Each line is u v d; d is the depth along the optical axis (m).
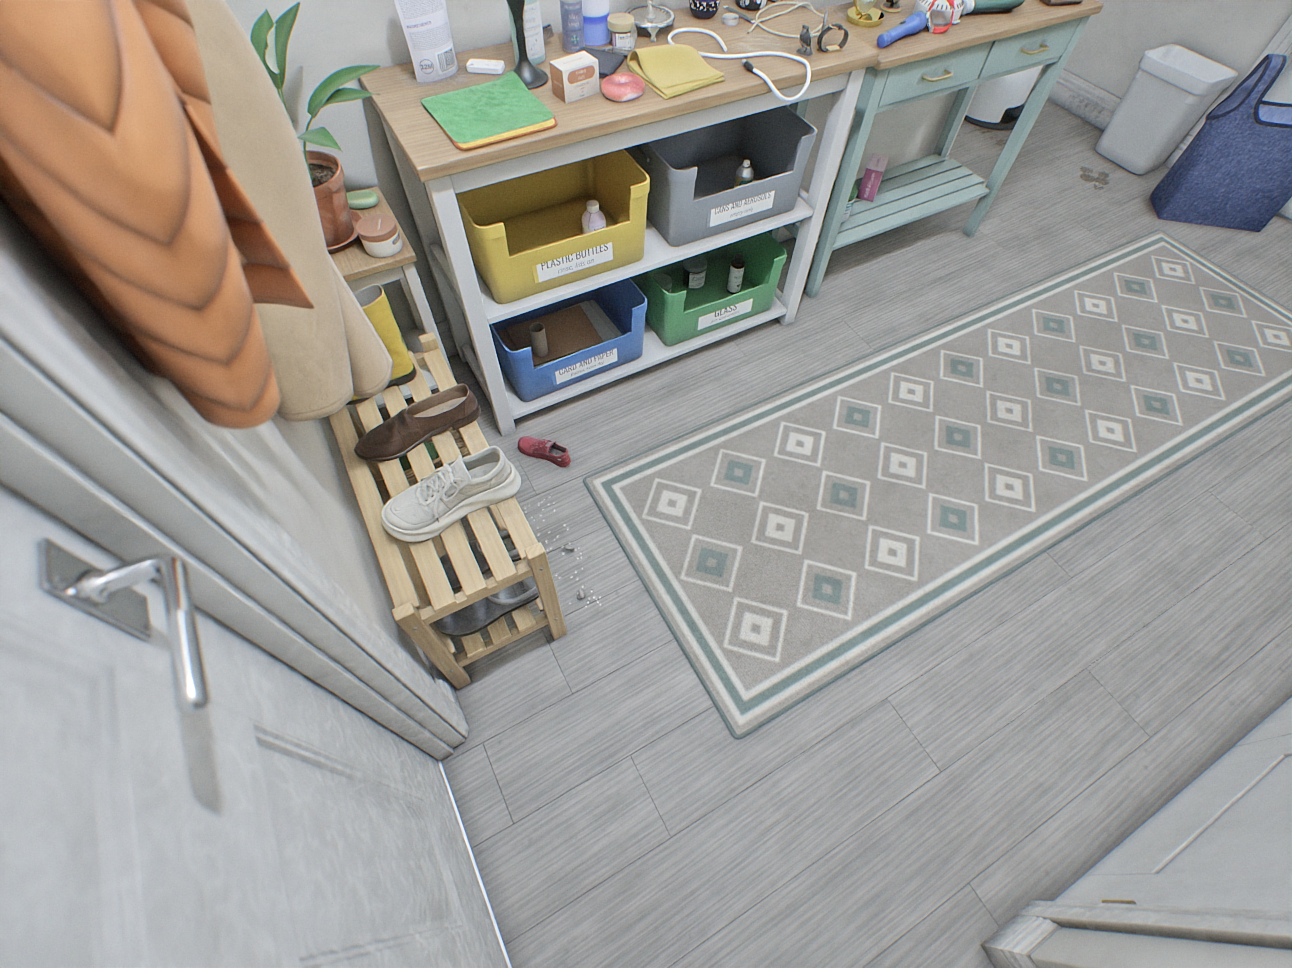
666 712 1.392
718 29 1.466
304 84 1.277
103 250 0.388
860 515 1.686
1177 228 2.474
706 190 1.765
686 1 1.531
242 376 0.503
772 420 1.863
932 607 1.543
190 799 0.454
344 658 0.819
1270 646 1.516
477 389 1.906
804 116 1.899
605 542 1.625
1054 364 2.026
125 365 0.510
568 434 1.819
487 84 1.276
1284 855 0.896
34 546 0.412
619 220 1.644
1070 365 2.025
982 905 1.207
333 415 1.314
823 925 1.183
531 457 1.770
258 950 0.454
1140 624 1.538
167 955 0.369
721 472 1.753
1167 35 2.566
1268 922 0.742
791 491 1.723
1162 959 0.830
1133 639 1.516
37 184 0.360
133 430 0.449
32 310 0.373
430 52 1.244
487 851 1.235
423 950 0.766
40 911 0.307
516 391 1.790
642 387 1.929
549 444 1.721
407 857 0.870
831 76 1.406
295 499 0.850
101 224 0.370
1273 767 1.173
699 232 1.624
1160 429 1.884
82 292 0.492
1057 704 1.424
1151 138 2.577
